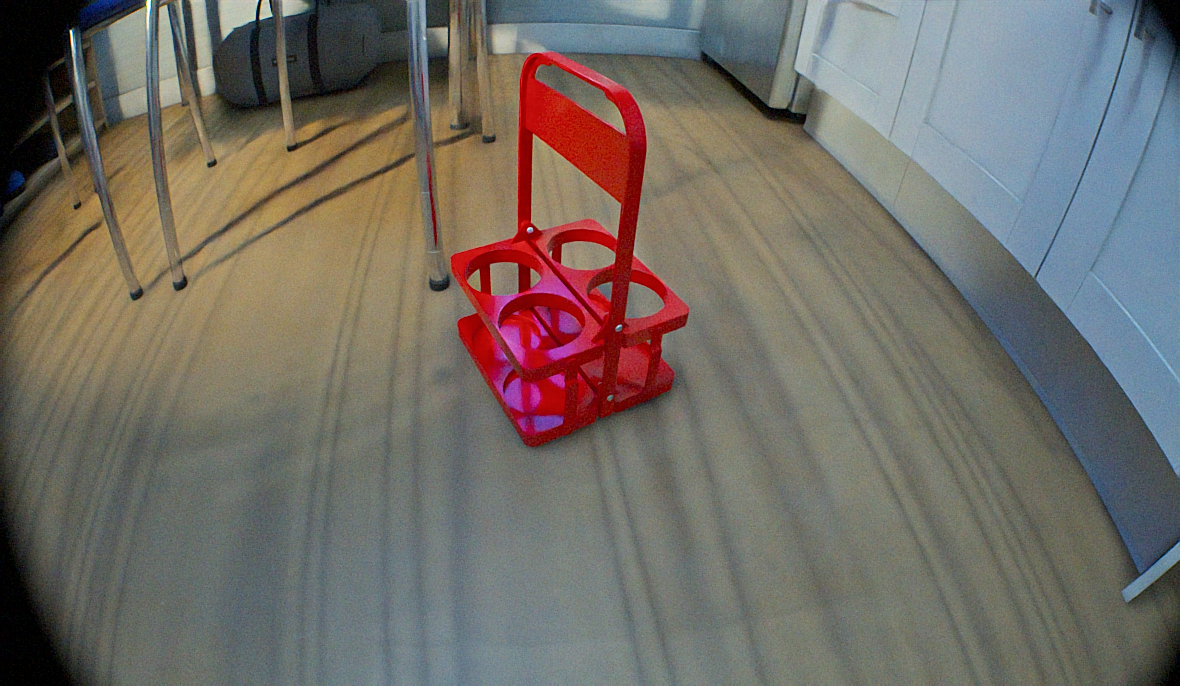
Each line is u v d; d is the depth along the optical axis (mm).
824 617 441
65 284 651
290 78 1160
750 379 645
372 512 476
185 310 636
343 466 506
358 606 409
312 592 409
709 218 897
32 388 485
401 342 635
